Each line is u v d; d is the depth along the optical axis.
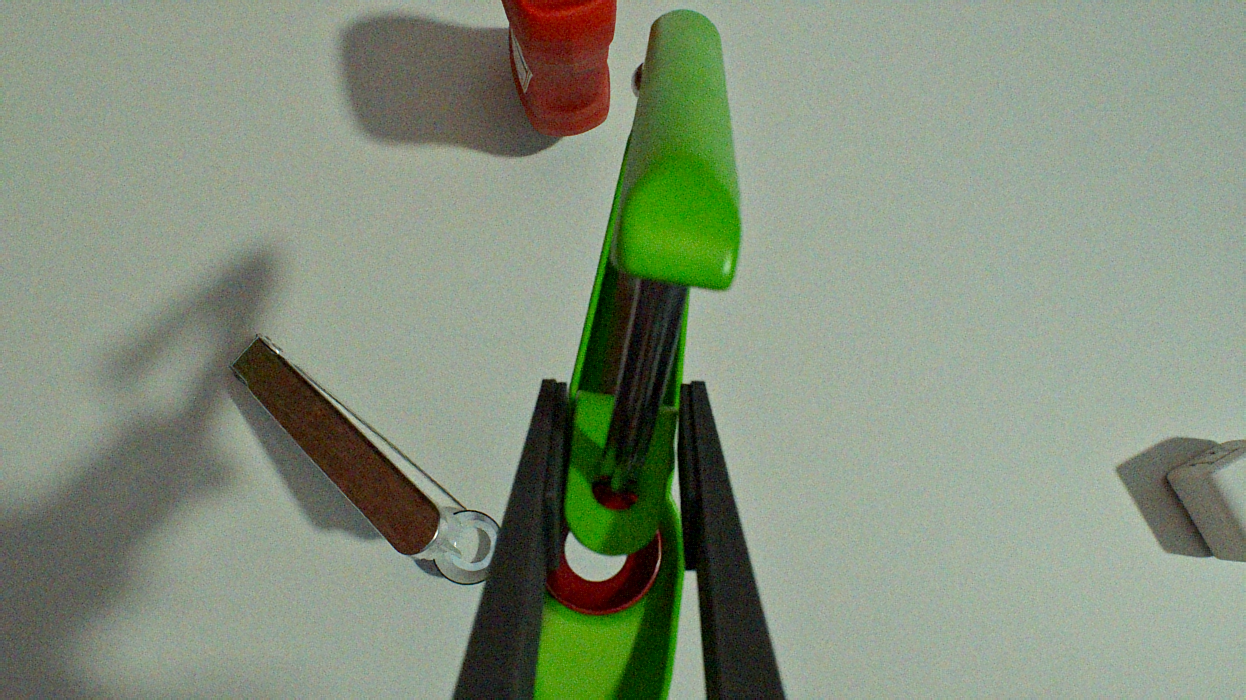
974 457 0.539
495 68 0.572
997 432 0.542
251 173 0.555
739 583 0.133
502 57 0.573
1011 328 0.553
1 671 0.502
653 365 0.140
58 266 0.542
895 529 0.530
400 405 0.534
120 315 0.538
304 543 0.519
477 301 0.546
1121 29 0.589
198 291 0.542
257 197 0.553
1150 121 0.579
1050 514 0.534
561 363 0.541
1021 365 0.549
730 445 0.536
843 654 0.517
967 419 0.542
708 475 0.154
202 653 0.507
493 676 0.119
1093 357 0.551
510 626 0.126
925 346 0.549
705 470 0.155
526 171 0.561
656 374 0.144
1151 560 0.531
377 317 0.542
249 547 0.518
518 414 0.535
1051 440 0.542
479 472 0.529
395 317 0.543
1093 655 0.521
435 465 0.529
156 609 0.510
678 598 0.184
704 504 0.148
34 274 0.541
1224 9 0.594
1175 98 0.582
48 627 0.507
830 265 0.556
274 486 0.524
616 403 0.148
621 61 0.575
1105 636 0.523
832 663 0.516
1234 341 0.556
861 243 0.559
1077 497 0.536
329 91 0.566
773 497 0.531
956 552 0.529
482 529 0.522
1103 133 0.576
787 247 0.557
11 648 0.505
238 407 0.531
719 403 0.540
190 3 0.573
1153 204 0.569
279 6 0.574
